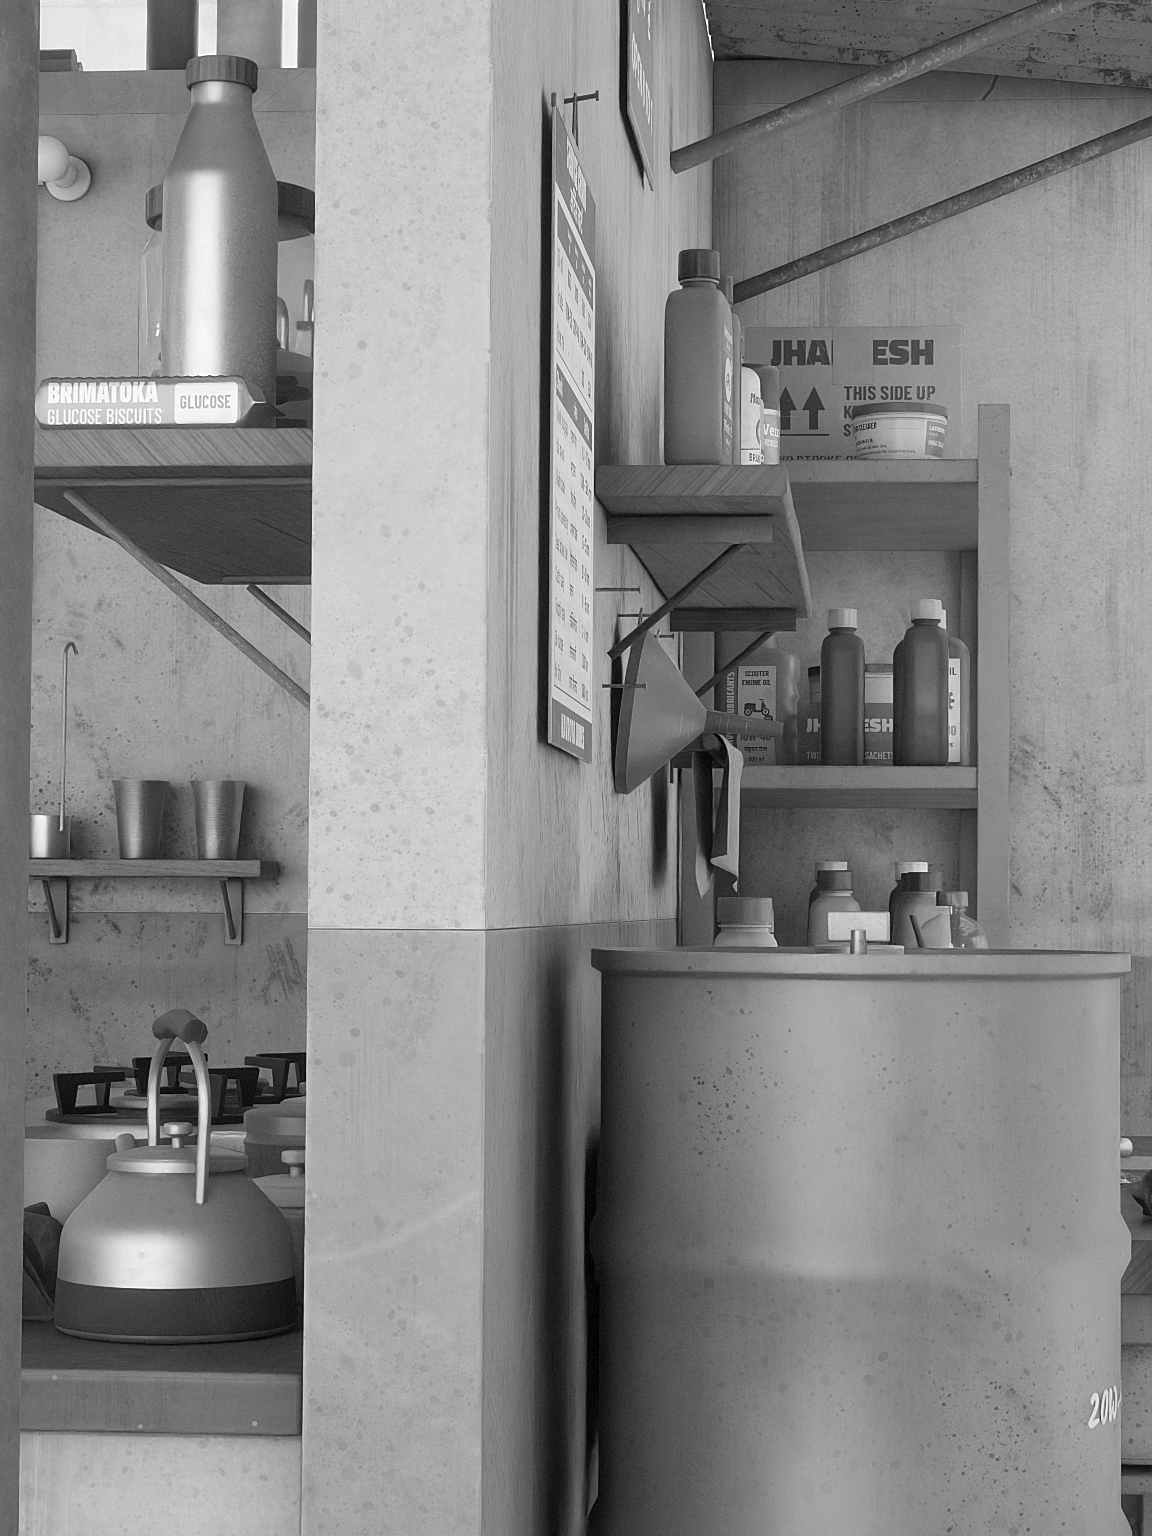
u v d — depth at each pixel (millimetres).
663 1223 2040
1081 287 4258
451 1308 1771
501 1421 1863
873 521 3915
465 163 1799
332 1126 1782
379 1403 1772
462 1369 1769
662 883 3303
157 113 4384
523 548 1968
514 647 1920
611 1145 2104
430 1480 1768
